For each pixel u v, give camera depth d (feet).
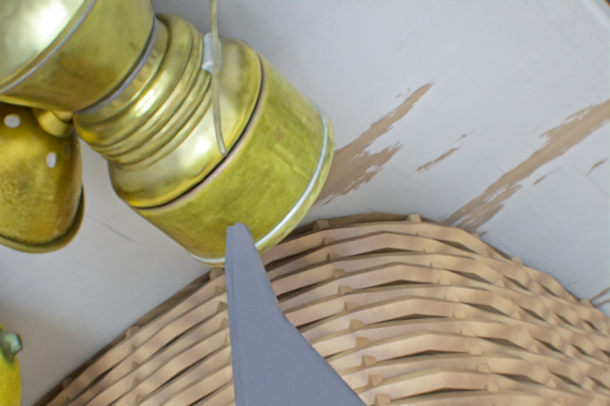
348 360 1.114
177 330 1.259
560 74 1.143
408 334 1.122
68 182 0.937
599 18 1.093
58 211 0.938
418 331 1.124
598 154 1.256
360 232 1.230
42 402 1.420
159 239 1.223
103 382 1.322
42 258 1.210
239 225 0.556
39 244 0.934
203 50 0.886
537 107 1.176
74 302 1.280
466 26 1.067
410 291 1.172
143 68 0.852
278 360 0.445
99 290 1.272
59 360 1.362
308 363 0.442
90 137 0.883
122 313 1.313
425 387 1.080
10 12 0.780
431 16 1.049
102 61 0.814
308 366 0.440
